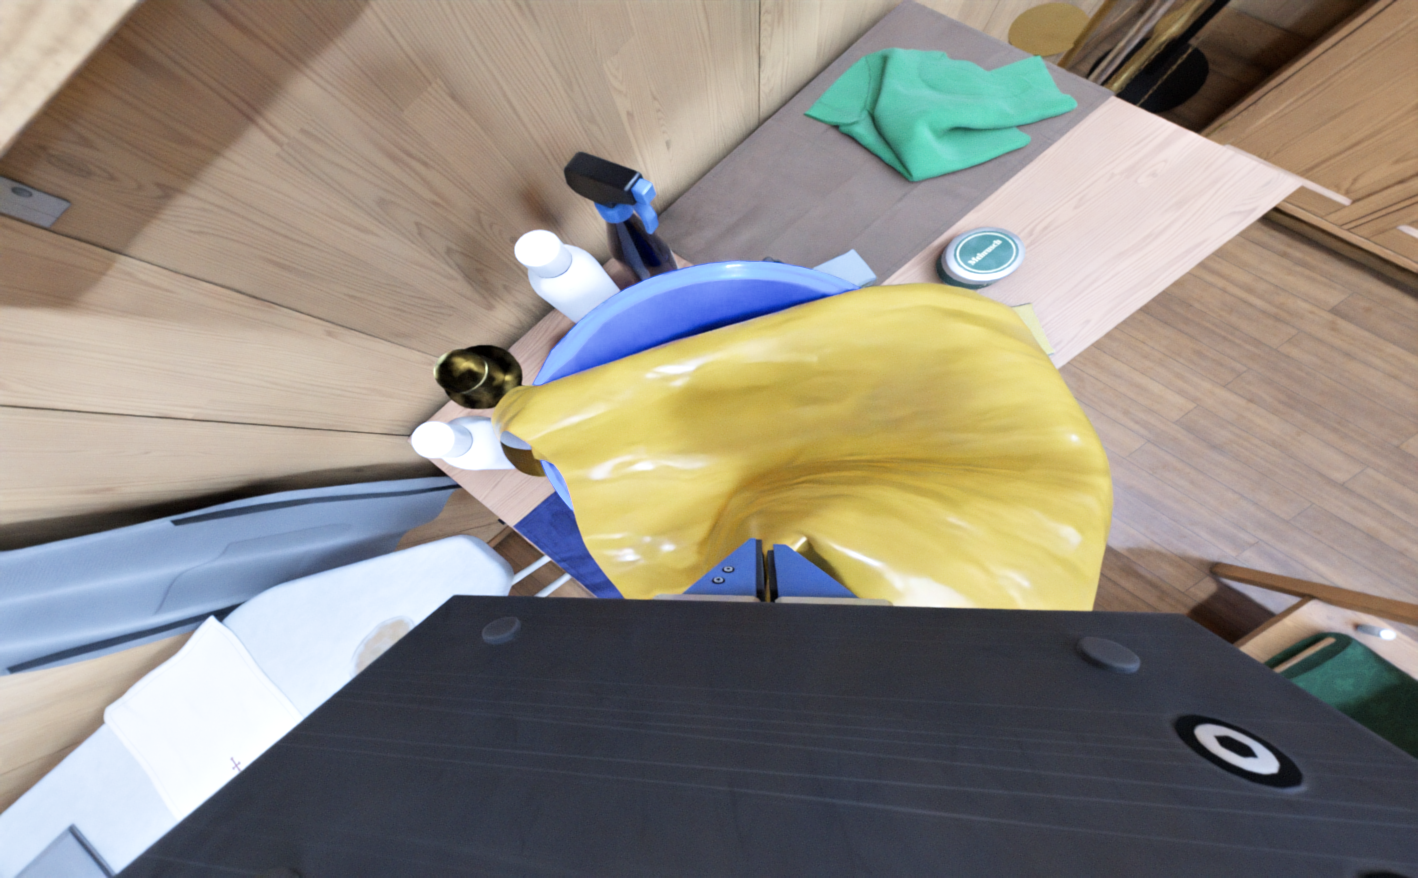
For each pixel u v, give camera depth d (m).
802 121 0.535
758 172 0.540
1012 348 0.193
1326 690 0.868
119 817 0.608
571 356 0.283
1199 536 1.158
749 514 0.158
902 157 0.489
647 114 0.432
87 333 0.284
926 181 0.507
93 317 0.279
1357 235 1.066
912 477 0.157
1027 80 0.487
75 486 0.363
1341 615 0.924
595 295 0.396
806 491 0.157
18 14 0.104
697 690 0.056
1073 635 0.061
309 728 0.054
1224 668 0.053
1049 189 0.485
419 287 0.424
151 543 0.433
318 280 0.354
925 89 0.493
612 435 0.255
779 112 0.540
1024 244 0.486
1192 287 1.194
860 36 0.547
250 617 0.591
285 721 0.572
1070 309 0.475
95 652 0.516
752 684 0.056
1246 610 1.132
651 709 0.053
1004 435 0.183
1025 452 0.174
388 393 0.520
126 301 0.284
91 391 0.313
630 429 0.256
